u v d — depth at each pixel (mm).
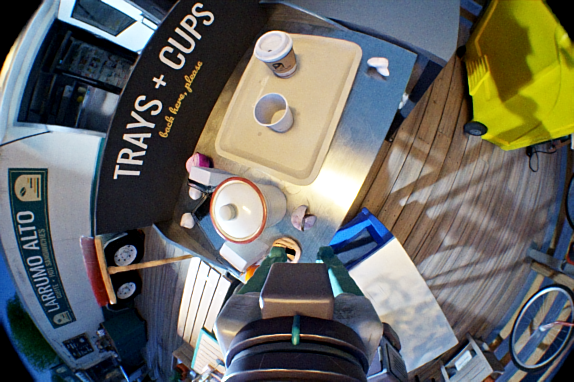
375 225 669
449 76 1017
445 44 299
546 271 493
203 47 358
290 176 440
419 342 400
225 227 335
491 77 577
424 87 478
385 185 1248
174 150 474
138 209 434
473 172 1026
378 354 314
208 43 361
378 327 70
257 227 332
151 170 428
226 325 74
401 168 1225
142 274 2183
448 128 1074
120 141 302
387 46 371
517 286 806
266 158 475
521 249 825
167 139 432
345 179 426
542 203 711
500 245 930
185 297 1262
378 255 444
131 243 1823
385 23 346
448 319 1074
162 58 285
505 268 893
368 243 1059
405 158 1196
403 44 356
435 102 1088
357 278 460
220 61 436
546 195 680
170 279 1944
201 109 486
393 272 432
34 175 518
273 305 69
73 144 888
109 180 312
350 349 57
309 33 430
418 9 304
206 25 316
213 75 448
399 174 1215
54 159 721
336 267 165
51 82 654
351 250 1089
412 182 1188
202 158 483
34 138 429
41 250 649
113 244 1550
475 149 1005
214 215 356
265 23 465
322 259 182
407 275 421
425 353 389
